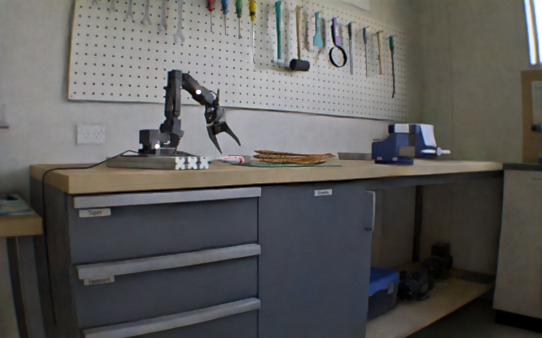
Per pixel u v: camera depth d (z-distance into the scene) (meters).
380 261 2.739
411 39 2.868
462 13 2.639
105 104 1.634
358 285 1.499
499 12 2.419
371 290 1.847
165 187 1.008
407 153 1.607
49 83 1.486
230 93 1.964
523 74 2.324
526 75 2.308
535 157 2.294
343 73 2.412
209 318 1.095
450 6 2.707
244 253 1.156
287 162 1.491
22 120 1.430
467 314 2.339
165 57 1.757
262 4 2.047
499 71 2.467
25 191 1.450
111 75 1.617
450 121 2.783
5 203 1.102
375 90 2.591
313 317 1.370
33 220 0.896
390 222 2.780
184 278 1.081
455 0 2.670
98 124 1.621
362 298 1.519
